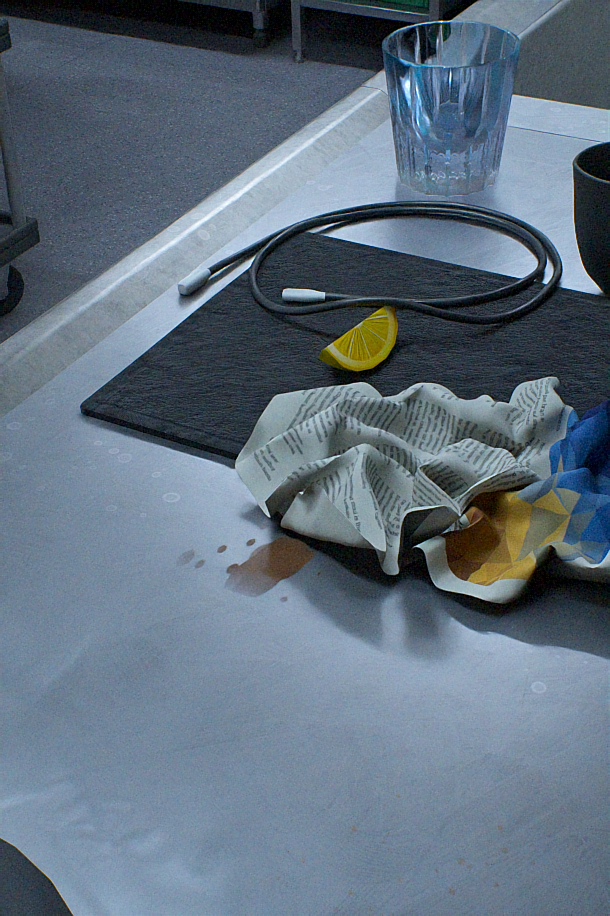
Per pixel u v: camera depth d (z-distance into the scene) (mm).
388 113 1085
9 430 761
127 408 767
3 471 731
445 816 543
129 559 671
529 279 858
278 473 702
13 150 2580
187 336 825
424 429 722
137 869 528
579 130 1052
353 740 575
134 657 618
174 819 546
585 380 775
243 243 925
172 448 743
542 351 800
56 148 3351
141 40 3915
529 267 887
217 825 543
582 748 568
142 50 3853
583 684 597
